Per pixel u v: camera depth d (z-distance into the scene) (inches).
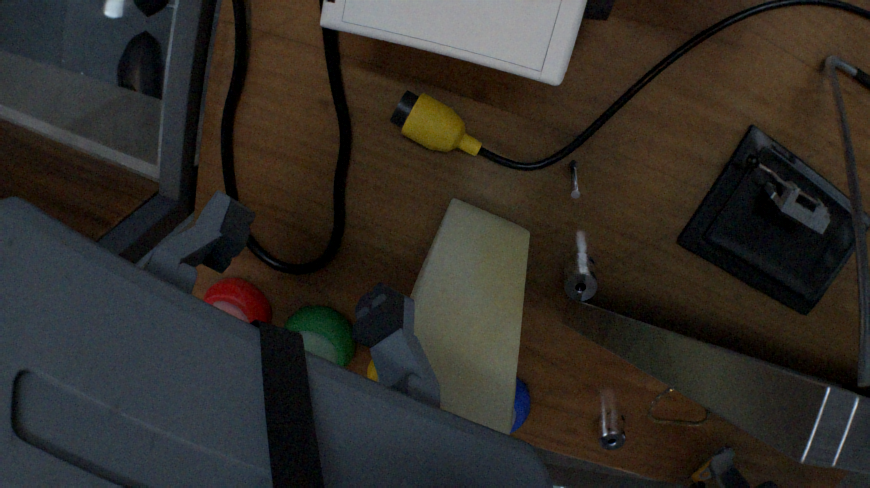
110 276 4.65
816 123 13.68
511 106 15.39
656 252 16.68
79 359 4.04
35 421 3.53
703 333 17.75
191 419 4.55
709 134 14.64
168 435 4.33
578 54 14.35
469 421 7.13
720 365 7.21
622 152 15.41
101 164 18.30
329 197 17.79
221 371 5.04
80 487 3.46
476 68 15.04
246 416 4.97
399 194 17.31
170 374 4.63
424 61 15.20
